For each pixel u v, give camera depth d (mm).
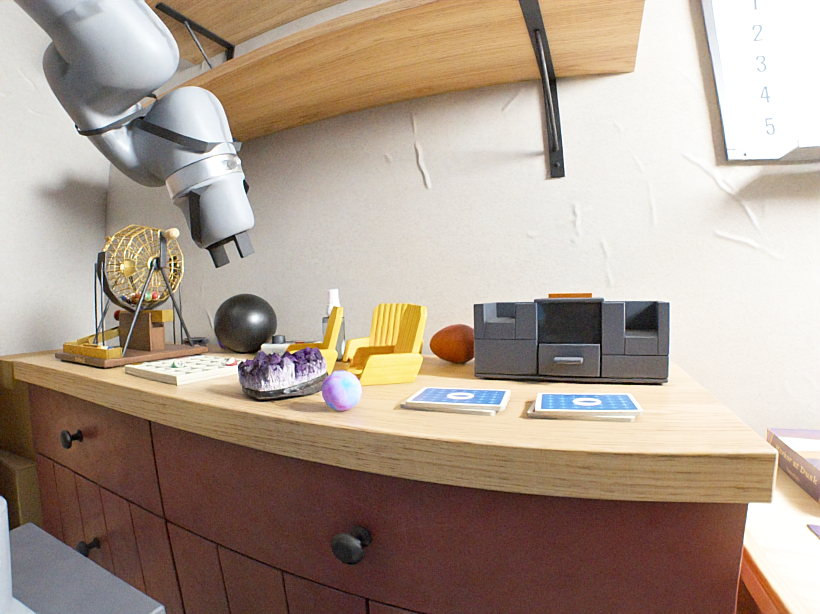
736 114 529
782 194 516
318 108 763
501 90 683
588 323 540
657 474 241
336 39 530
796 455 408
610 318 438
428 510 325
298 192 847
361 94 715
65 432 529
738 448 224
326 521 364
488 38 536
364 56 583
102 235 1154
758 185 530
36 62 923
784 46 495
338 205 810
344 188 804
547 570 288
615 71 601
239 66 576
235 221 376
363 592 352
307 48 547
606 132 620
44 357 661
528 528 294
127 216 1106
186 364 558
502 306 588
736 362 553
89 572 250
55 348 1008
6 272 885
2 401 749
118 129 332
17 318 910
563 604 283
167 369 521
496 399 372
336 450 332
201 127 344
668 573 253
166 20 773
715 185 558
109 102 299
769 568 264
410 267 756
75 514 585
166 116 332
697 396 359
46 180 969
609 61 572
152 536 486
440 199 731
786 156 485
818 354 502
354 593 356
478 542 309
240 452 402
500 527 302
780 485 405
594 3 433
